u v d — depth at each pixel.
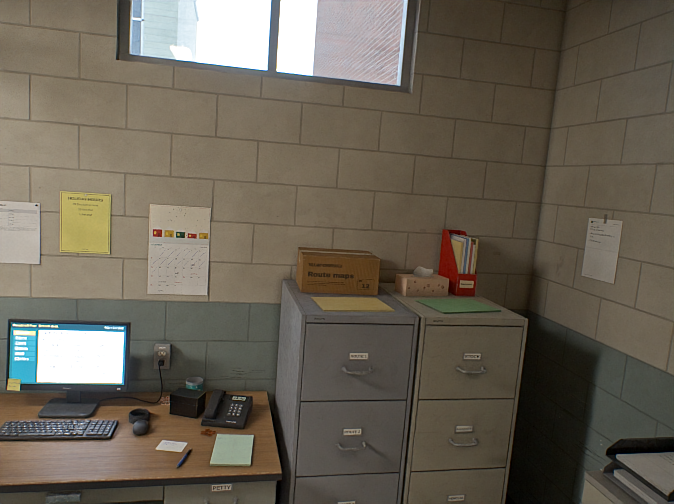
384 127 2.614
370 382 2.051
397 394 2.082
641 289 2.145
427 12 2.573
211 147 2.462
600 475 1.793
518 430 2.966
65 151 2.339
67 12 2.261
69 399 2.354
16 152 2.301
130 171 2.406
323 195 2.603
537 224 2.864
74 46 2.285
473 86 2.676
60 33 2.267
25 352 2.234
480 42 2.649
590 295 2.440
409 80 2.663
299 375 1.989
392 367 2.060
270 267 2.602
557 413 2.636
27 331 2.231
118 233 2.435
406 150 2.654
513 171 2.789
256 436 2.207
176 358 2.575
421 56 2.599
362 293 2.383
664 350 2.021
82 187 2.375
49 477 1.814
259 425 2.306
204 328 2.581
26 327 2.229
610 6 2.396
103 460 1.943
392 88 2.659
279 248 2.597
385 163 2.642
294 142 2.536
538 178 2.825
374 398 2.064
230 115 2.458
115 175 2.396
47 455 1.948
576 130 2.591
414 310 2.156
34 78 2.272
